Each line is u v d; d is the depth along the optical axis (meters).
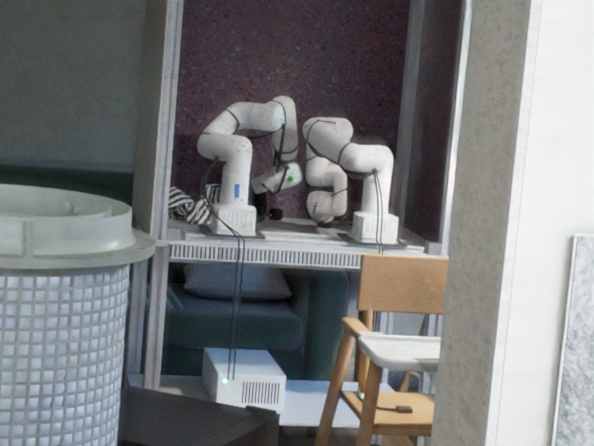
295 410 4.897
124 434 3.558
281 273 5.699
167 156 4.519
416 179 5.179
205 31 5.124
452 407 1.276
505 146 1.183
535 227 1.170
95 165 5.994
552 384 1.191
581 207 1.175
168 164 4.523
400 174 5.273
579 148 1.168
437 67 5.012
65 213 2.654
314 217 4.942
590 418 1.192
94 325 2.448
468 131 1.277
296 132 4.883
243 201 4.635
